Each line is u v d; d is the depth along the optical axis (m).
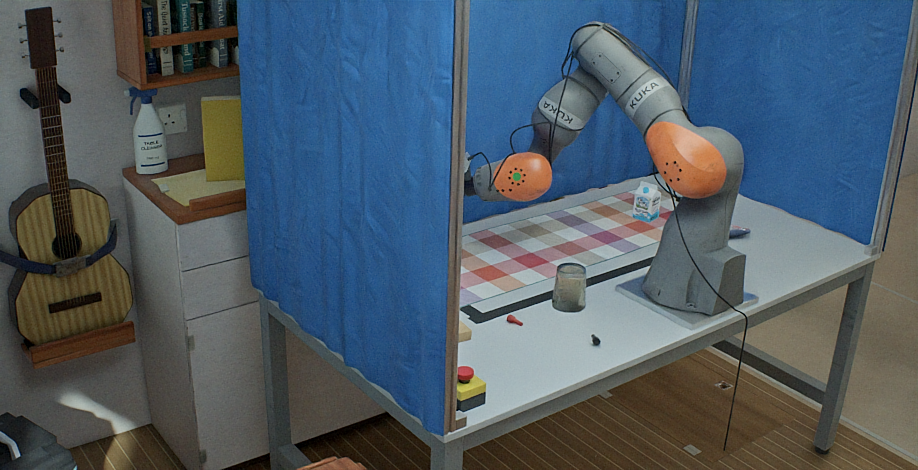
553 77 3.091
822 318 4.136
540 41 3.017
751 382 3.664
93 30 2.757
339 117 2.088
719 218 2.522
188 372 2.846
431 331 1.979
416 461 3.186
